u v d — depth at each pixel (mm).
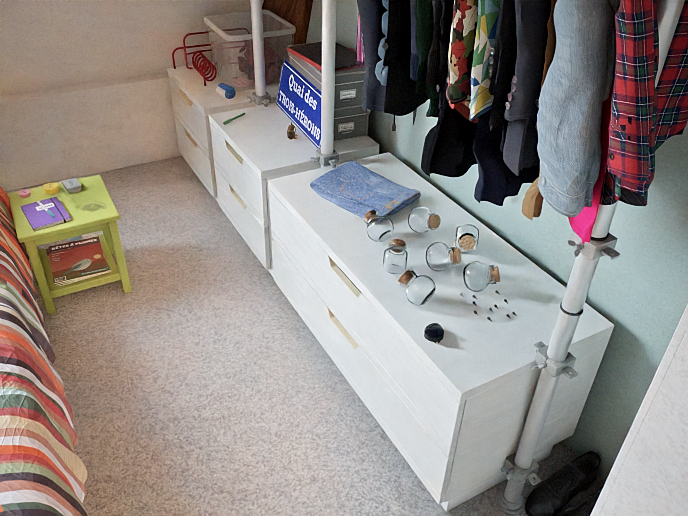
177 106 3069
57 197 2412
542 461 1947
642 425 766
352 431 2017
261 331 2383
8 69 2835
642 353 1632
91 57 2976
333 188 2104
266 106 2702
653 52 901
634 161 944
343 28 2543
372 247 1872
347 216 2008
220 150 2611
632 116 923
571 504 1829
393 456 1945
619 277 1632
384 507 1803
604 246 1253
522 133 1131
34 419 1429
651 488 781
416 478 1884
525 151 1156
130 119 3275
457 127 1362
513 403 1574
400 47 1375
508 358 1512
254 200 2386
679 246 1451
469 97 1266
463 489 1701
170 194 3181
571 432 1868
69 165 3245
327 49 2045
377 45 1494
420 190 2158
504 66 1101
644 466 781
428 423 1604
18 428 1379
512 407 1583
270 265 2494
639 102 911
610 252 1253
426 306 1660
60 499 1324
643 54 888
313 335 2374
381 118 2469
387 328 1665
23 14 2561
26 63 2843
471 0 1138
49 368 1762
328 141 2239
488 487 1856
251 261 2742
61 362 2222
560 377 1629
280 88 2666
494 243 1910
